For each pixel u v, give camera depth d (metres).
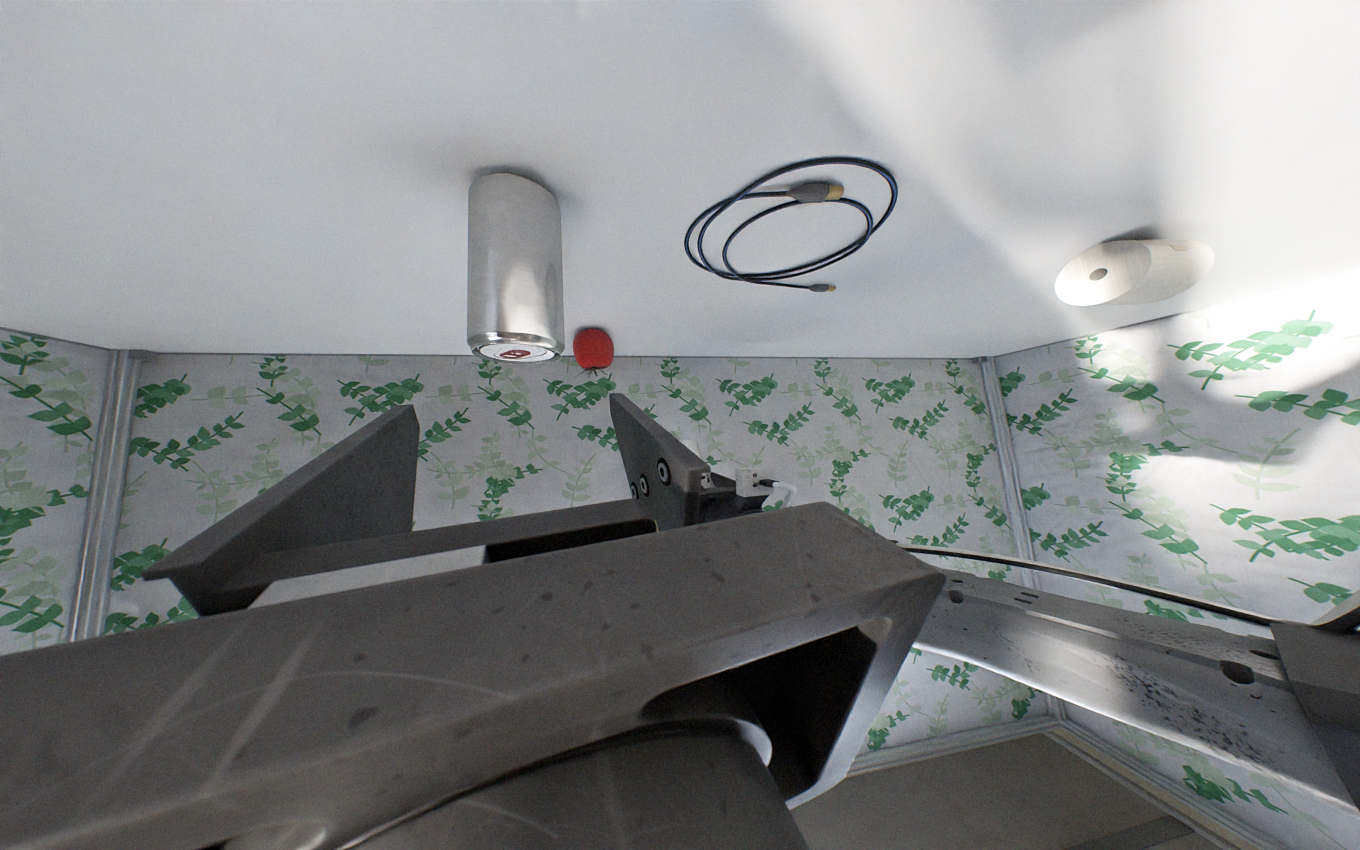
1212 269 0.397
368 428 0.085
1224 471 0.514
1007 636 0.181
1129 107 0.192
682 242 0.304
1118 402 0.616
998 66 0.168
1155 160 0.231
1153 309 0.525
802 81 0.171
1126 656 0.152
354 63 0.156
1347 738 0.112
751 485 0.353
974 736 0.671
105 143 0.190
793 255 0.332
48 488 0.459
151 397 0.539
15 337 0.438
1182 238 0.329
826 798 1.033
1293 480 0.463
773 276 0.373
